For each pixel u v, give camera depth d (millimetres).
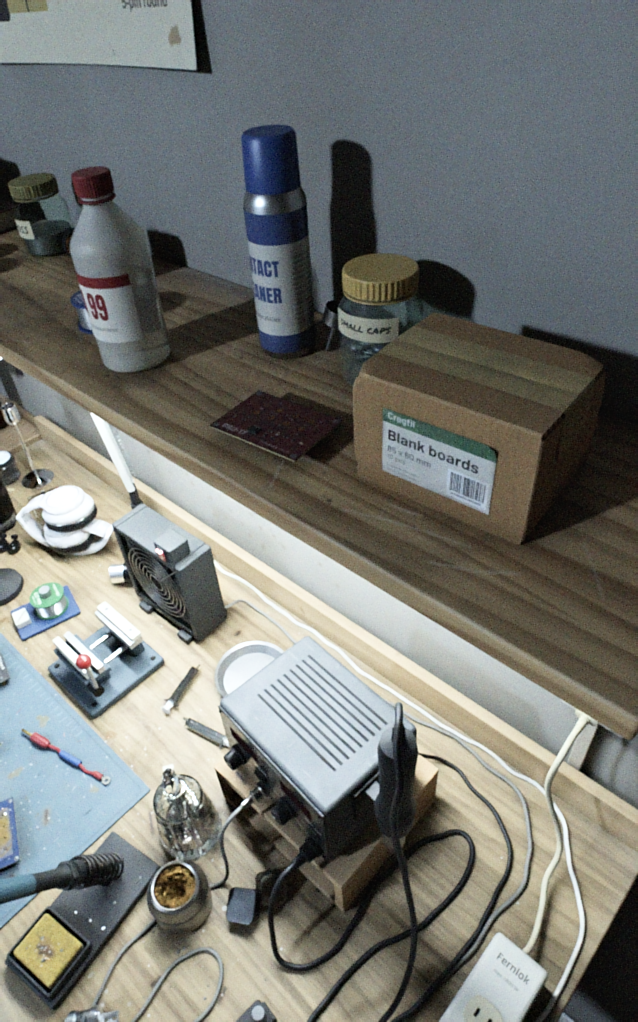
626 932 920
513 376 411
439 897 738
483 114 469
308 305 595
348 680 722
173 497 1208
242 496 490
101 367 633
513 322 542
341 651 990
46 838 813
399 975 686
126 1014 676
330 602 1007
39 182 814
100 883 729
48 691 973
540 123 446
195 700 949
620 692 341
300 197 536
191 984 692
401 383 414
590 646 363
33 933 711
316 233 637
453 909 728
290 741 673
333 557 447
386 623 927
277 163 511
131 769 874
